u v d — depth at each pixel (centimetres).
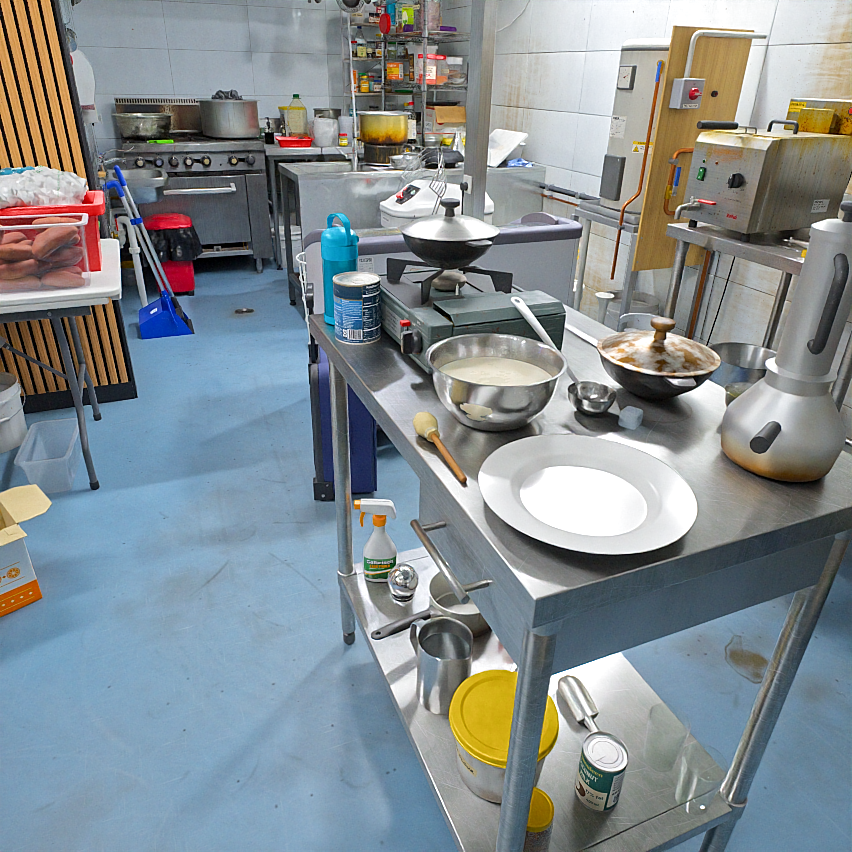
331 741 149.9
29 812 134.3
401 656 141.5
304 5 504.9
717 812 112.8
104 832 131.1
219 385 317.7
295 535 216.2
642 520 74.7
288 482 244.0
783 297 260.0
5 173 205.6
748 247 201.1
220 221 465.3
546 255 258.6
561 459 85.1
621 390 106.5
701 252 290.7
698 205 217.4
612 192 286.0
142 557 205.0
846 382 183.0
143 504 229.8
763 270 272.9
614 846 107.4
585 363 116.3
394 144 406.2
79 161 254.8
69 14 446.1
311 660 170.4
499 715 113.1
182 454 260.2
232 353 353.8
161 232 413.2
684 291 315.1
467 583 86.7
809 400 79.5
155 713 155.5
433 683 125.3
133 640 175.2
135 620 181.5
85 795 137.7
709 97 257.5
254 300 436.1
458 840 107.9
